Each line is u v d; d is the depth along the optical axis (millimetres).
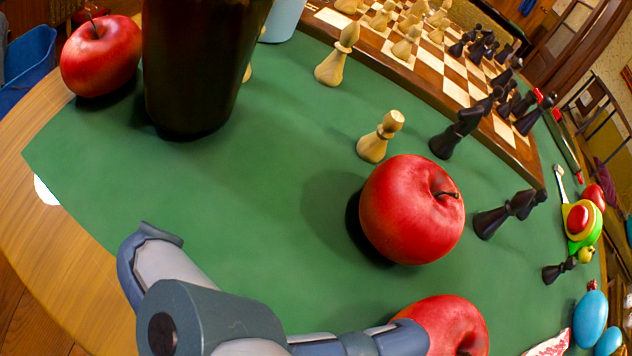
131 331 122
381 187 172
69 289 116
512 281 233
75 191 144
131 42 160
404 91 317
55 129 154
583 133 1714
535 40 3547
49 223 127
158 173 173
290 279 170
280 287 166
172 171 177
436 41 408
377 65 311
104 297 124
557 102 1972
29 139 141
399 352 63
